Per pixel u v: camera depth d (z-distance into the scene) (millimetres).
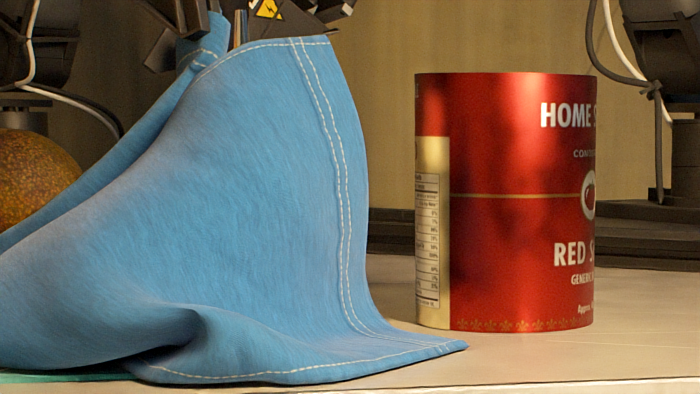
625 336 647
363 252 609
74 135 1707
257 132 557
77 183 608
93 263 511
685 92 967
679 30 935
